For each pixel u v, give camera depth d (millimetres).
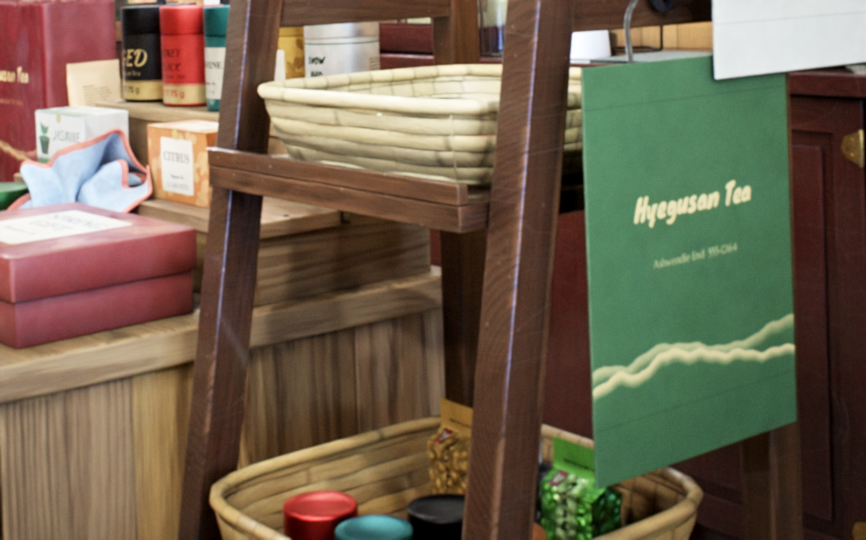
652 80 879
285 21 1134
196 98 1558
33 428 1110
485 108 891
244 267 1107
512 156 854
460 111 895
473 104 892
